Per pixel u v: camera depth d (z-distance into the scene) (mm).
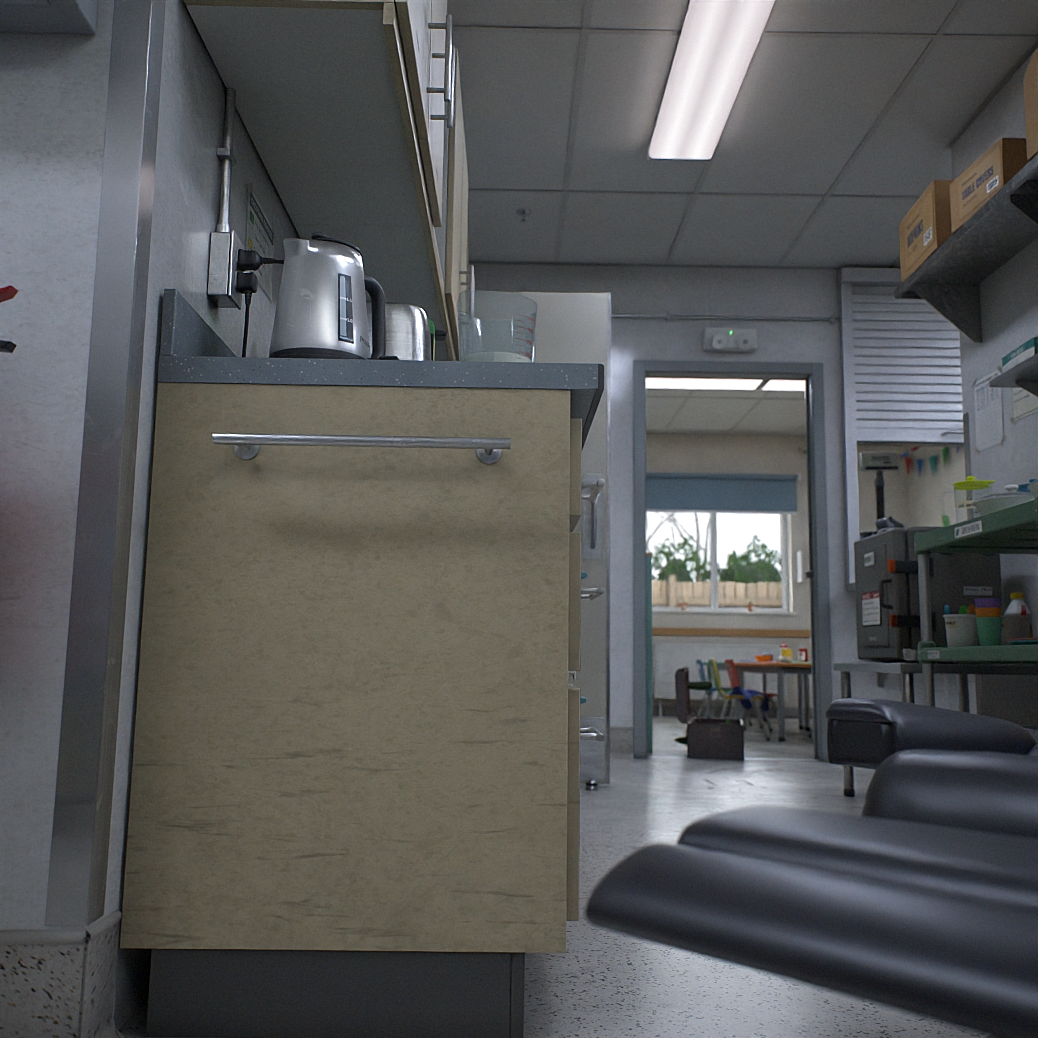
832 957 573
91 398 1333
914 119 4081
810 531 5475
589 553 4125
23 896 1248
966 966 528
